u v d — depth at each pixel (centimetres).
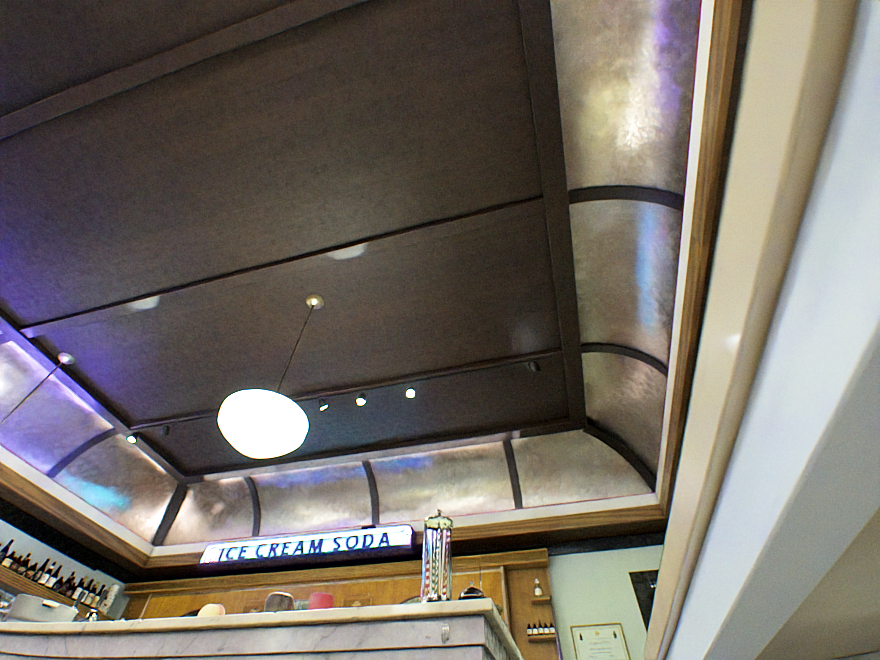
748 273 17.4
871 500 19.0
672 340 263.6
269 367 363.6
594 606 353.9
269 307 322.4
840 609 40.9
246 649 117.4
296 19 203.8
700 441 25.9
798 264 15.8
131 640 128.0
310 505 466.2
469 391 376.5
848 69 12.0
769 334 18.4
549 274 298.2
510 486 423.1
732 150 16.9
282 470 454.7
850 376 14.2
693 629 38.0
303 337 340.8
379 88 226.5
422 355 350.2
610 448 407.5
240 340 344.6
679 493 31.9
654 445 364.6
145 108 234.8
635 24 193.7
